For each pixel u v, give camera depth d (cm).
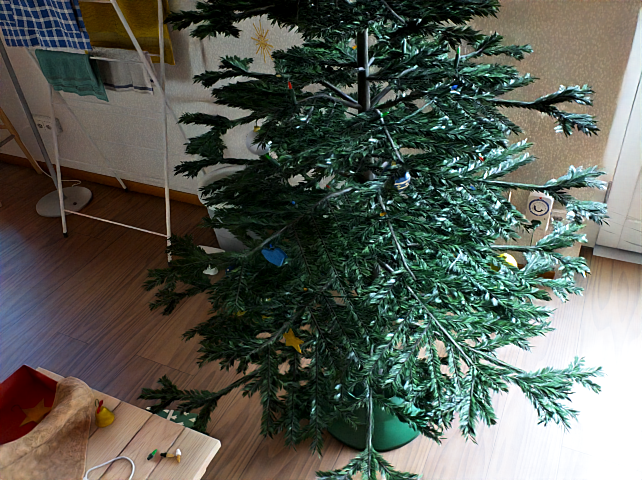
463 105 102.1
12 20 190.6
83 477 93.1
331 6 87.2
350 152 90.6
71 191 278.6
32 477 93.1
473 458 151.6
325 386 126.8
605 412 160.1
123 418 102.0
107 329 201.3
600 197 206.1
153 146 255.3
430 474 148.8
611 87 159.3
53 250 242.6
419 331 109.8
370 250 100.2
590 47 155.8
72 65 207.2
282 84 114.7
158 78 230.7
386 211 108.7
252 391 101.0
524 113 174.1
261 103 105.9
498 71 110.7
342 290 120.2
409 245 131.8
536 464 149.0
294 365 130.7
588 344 180.4
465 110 100.1
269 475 151.8
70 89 219.3
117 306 210.8
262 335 193.6
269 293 121.5
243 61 127.3
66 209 265.8
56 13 179.0
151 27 210.3
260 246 102.2
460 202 107.4
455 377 124.8
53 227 257.1
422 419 119.3
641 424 156.3
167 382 129.4
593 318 189.3
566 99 101.0
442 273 123.4
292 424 118.1
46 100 269.3
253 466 154.2
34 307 213.6
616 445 151.8
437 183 81.1
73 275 227.7
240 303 89.4
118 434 99.3
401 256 97.5
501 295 116.5
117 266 230.4
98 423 100.6
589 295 198.1
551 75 164.4
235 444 160.1
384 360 104.6
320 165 86.9
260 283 124.0
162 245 240.0
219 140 94.8
